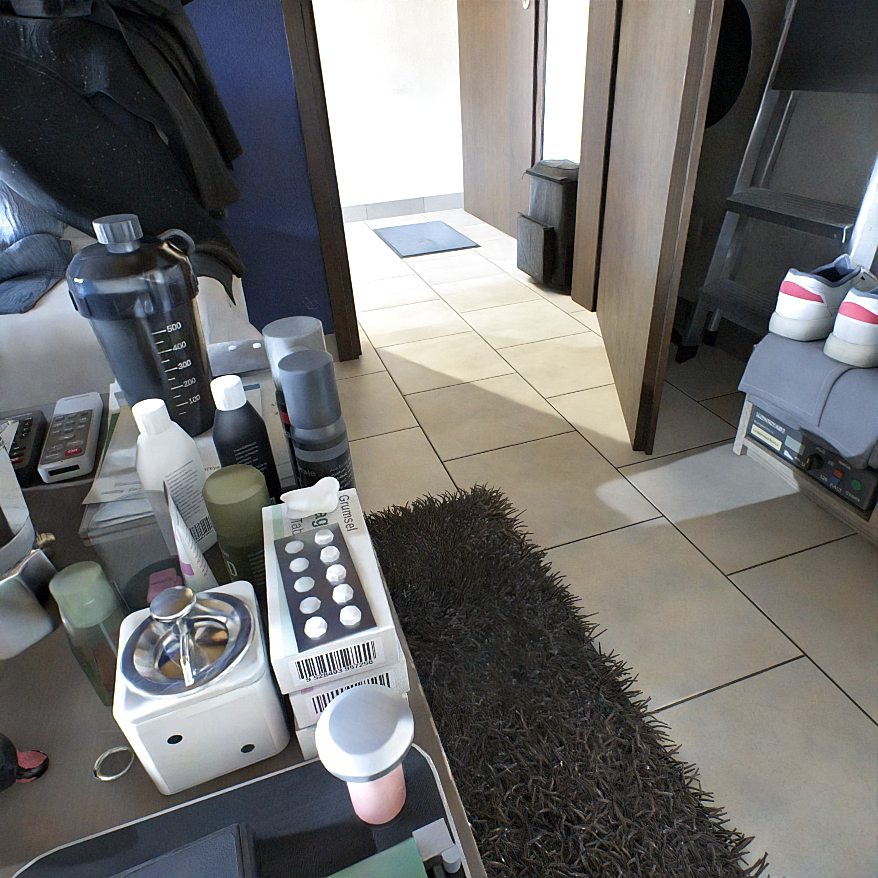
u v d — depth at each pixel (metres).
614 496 1.224
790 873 0.658
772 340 1.150
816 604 0.965
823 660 0.879
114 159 1.024
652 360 1.222
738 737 0.789
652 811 0.694
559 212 2.098
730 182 1.617
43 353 0.863
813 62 1.212
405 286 2.422
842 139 1.298
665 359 1.204
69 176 1.007
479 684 0.846
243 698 0.302
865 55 1.115
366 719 0.271
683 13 0.968
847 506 1.084
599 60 1.730
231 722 0.308
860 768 0.747
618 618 0.963
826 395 1.039
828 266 1.134
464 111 3.176
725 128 1.594
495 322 2.047
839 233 1.199
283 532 0.370
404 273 2.569
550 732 0.788
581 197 1.977
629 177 1.438
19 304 0.891
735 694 0.841
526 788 0.724
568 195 2.060
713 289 1.554
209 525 0.478
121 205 1.048
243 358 0.697
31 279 0.994
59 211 1.005
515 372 1.724
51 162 0.992
